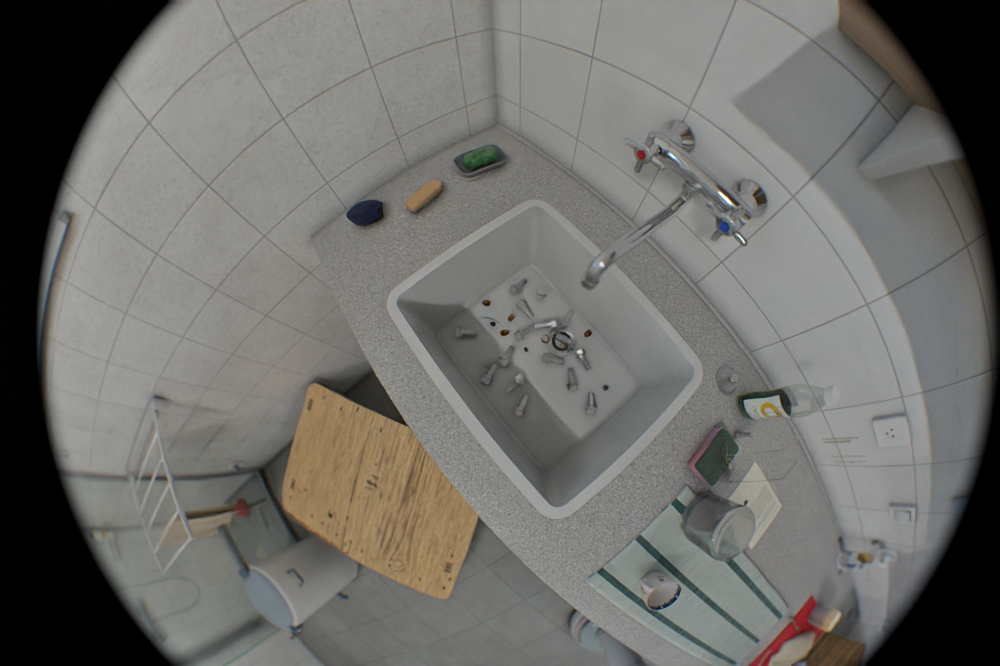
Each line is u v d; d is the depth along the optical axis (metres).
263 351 0.677
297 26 0.161
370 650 0.801
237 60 0.133
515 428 0.654
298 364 0.868
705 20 0.141
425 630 0.907
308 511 0.832
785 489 0.374
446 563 0.804
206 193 0.262
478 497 0.402
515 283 0.766
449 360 0.641
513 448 0.527
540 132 0.577
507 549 1.098
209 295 0.401
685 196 0.335
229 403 0.660
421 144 0.580
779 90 0.145
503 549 1.098
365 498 0.872
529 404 0.671
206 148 0.204
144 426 0.301
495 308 0.745
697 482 0.399
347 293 0.509
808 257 0.253
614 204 0.568
